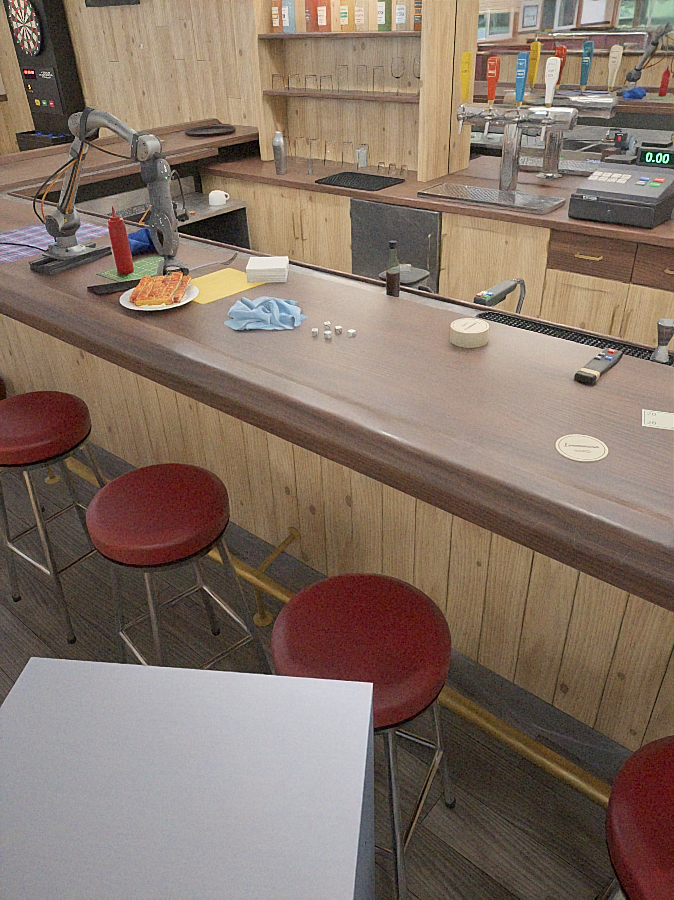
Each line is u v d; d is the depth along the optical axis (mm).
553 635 1798
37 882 829
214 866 835
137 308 1957
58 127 6205
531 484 1162
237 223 4512
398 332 1794
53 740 990
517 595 1821
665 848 994
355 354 1693
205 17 4806
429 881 1683
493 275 3538
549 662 1852
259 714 1011
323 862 834
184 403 2505
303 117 4602
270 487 2374
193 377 1614
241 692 1045
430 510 1897
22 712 1031
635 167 3153
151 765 950
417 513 1938
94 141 4493
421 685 1261
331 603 1424
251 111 4904
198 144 4392
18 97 6782
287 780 924
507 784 1881
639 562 1033
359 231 3948
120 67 5611
